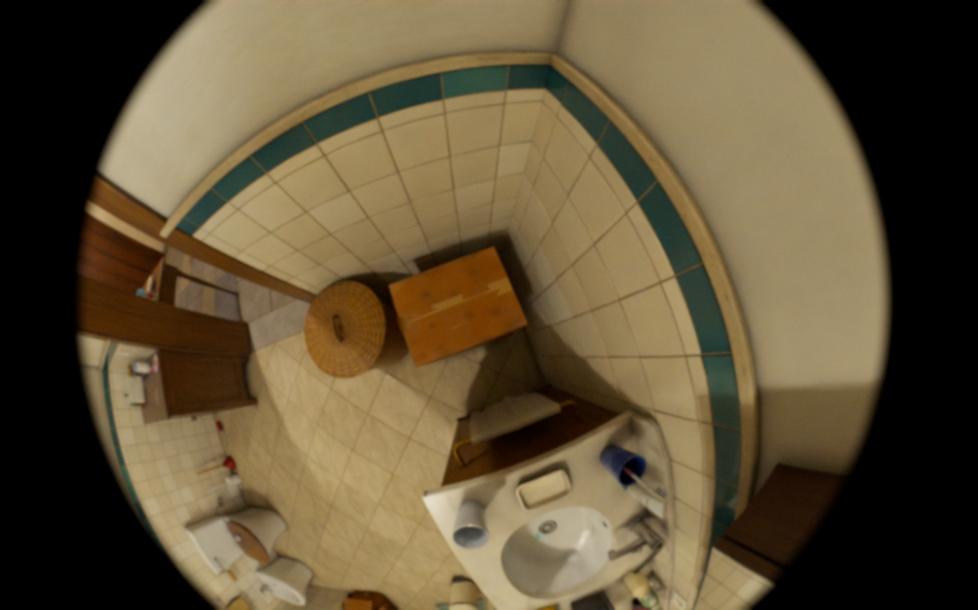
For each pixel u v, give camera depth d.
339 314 0.819
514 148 0.555
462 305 0.779
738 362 0.183
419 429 1.224
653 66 0.156
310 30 0.126
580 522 0.540
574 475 0.435
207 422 0.980
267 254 0.530
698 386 0.271
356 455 1.160
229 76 0.103
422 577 0.927
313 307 0.832
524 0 0.173
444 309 0.775
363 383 1.268
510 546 0.508
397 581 0.893
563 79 0.313
